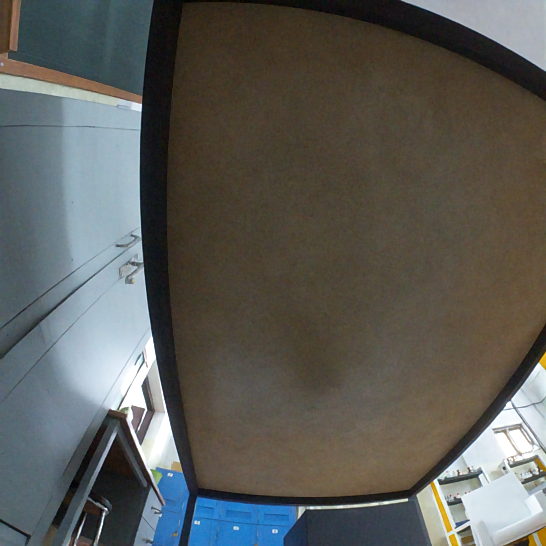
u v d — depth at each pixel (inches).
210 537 71.93
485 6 77.59
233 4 13.58
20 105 11.21
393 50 14.68
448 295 23.24
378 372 27.56
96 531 21.84
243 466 37.80
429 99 16.05
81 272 22.31
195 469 39.33
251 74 15.95
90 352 24.79
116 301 30.18
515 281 22.46
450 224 20.23
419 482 42.77
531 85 13.46
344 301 23.60
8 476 11.61
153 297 21.88
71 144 17.41
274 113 17.17
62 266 19.34
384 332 25.11
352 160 18.46
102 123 20.74
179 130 17.65
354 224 20.57
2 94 9.61
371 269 22.21
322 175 19.03
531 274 22.06
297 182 19.30
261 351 26.24
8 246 13.05
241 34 14.63
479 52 12.72
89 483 21.01
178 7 12.98
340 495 44.41
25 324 15.20
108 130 22.06
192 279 22.91
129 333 34.67
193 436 34.02
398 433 33.52
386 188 19.24
